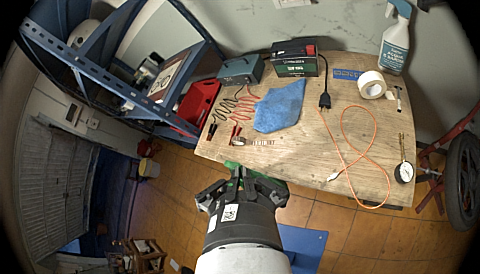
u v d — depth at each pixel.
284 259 0.082
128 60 0.830
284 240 0.899
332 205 0.839
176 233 1.402
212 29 0.497
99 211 3.053
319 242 0.776
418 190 0.478
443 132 0.262
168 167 1.830
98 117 1.433
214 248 0.097
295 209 0.960
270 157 0.402
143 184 2.072
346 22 0.270
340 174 0.296
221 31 0.501
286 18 0.361
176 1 0.341
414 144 0.196
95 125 1.384
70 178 1.346
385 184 0.225
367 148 0.274
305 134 0.373
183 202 1.496
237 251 0.079
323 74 0.399
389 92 0.265
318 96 0.386
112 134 1.665
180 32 0.534
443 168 0.332
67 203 1.198
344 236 0.712
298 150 0.369
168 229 1.482
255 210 0.123
